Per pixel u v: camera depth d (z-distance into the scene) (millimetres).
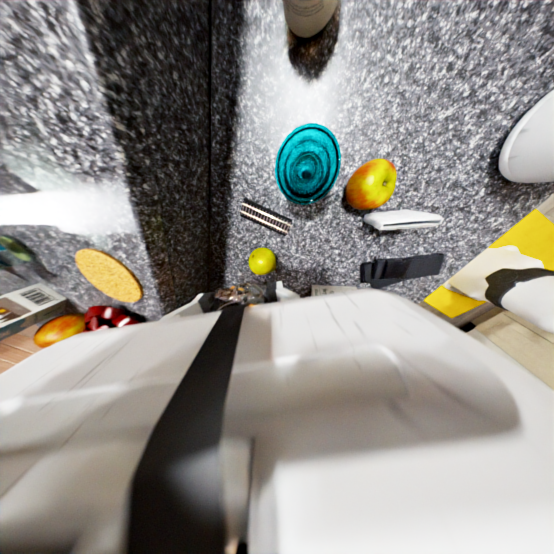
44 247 213
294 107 227
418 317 53
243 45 203
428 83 194
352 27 181
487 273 382
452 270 317
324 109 222
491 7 160
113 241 184
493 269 375
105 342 72
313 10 154
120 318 246
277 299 119
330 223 308
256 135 252
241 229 349
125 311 264
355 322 60
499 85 186
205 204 318
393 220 216
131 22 132
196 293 409
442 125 211
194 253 338
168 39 161
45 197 166
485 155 219
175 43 169
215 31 201
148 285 219
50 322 268
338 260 349
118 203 154
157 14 146
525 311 314
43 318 282
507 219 255
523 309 317
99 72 104
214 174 296
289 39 194
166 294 246
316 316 66
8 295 237
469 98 195
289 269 386
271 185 289
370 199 221
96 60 101
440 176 240
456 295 509
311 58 199
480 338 1240
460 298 513
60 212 174
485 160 222
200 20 187
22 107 121
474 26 168
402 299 65
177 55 175
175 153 213
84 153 133
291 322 65
